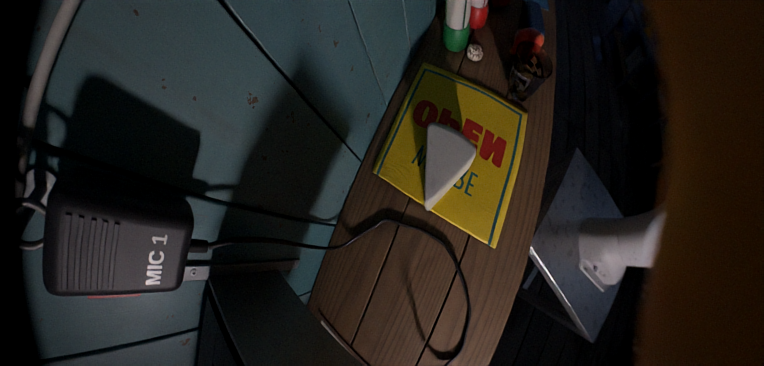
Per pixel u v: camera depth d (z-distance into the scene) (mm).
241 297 129
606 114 1057
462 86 370
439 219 320
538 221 455
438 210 322
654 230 163
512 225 293
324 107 224
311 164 237
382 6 246
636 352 563
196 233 97
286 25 129
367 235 336
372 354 281
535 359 814
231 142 117
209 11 64
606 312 315
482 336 259
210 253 114
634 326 626
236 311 112
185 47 57
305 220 264
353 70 250
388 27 286
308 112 200
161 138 57
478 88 363
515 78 302
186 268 86
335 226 358
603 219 336
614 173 941
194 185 90
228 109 106
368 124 351
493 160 323
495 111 344
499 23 407
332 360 151
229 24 81
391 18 282
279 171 185
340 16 184
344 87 247
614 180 930
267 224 185
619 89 1068
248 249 163
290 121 179
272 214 193
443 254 305
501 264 282
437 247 310
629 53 978
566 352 767
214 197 111
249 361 88
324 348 158
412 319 287
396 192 346
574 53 1250
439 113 365
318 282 330
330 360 149
